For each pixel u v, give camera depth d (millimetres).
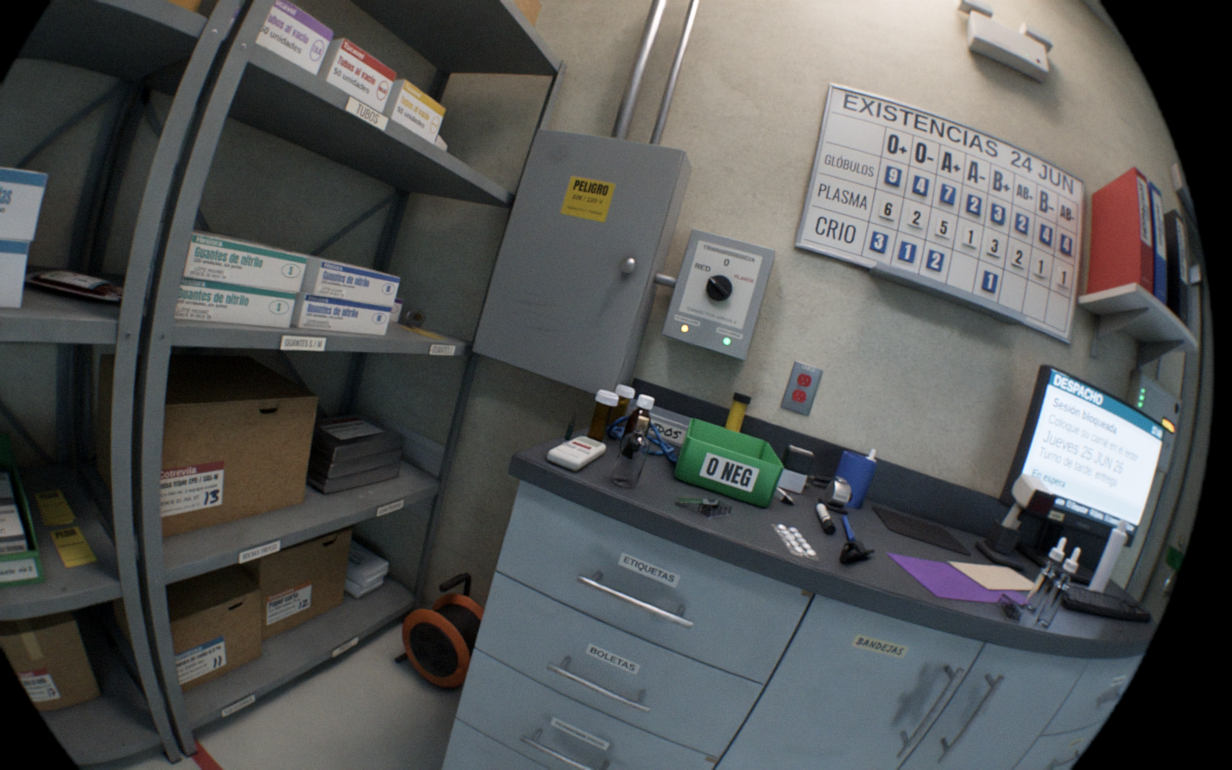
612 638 677
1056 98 810
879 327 1047
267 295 738
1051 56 791
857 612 555
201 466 747
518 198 1242
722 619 621
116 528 517
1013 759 413
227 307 675
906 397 1023
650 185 1120
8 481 444
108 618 767
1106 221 713
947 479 980
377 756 910
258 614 931
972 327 960
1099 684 349
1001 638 453
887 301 1039
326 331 881
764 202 1142
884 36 1003
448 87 1479
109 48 428
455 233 1456
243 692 819
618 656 672
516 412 1380
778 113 1122
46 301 422
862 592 534
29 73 348
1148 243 538
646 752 654
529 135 1370
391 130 830
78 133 566
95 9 280
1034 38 768
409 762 927
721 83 1172
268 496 917
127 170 712
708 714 622
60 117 504
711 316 1095
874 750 526
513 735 739
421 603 1508
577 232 1184
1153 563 1043
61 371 666
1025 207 881
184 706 643
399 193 1470
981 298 890
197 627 763
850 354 1073
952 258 966
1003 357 929
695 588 636
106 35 375
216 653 815
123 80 600
